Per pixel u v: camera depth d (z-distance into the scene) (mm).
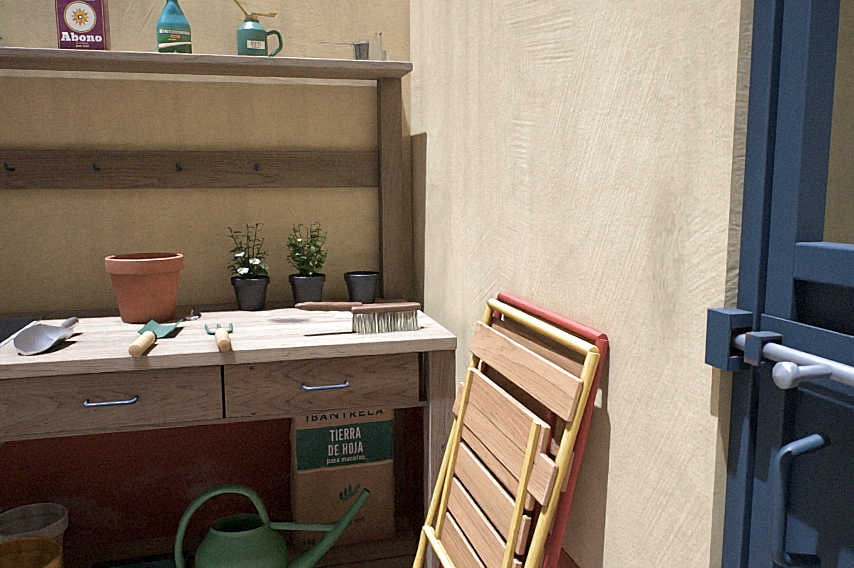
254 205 2000
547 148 1165
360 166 2030
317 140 2019
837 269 630
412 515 2250
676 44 813
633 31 900
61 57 1652
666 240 849
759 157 712
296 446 1915
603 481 1026
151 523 2049
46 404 1393
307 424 1911
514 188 1313
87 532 2008
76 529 1999
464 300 1641
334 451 1940
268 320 1757
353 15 1996
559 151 1122
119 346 1482
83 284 1917
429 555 1646
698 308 794
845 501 652
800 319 693
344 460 1954
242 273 1849
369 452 1972
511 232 1337
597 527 1049
